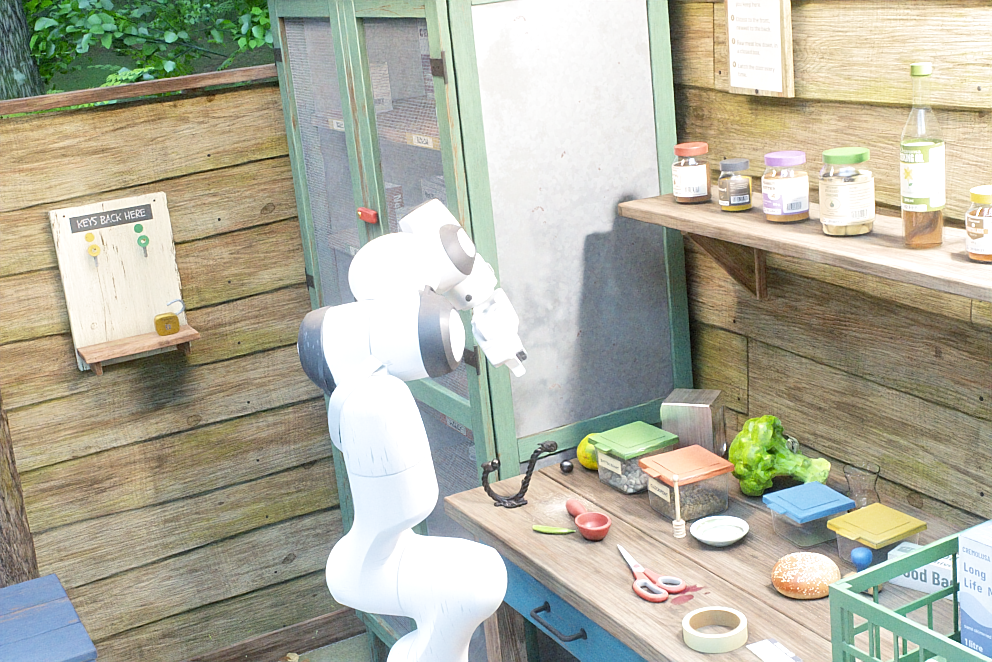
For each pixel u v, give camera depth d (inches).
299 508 150.30
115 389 138.47
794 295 102.05
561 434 109.35
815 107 95.56
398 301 70.46
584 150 105.55
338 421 69.05
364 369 68.97
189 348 135.74
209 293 140.75
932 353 90.37
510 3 100.18
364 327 69.55
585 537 93.04
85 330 133.91
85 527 139.79
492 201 102.69
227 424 144.79
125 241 134.02
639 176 108.37
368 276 71.81
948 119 84.90
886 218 89.14
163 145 135.75
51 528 138.23
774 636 78.44
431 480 70.56
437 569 71.22
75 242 131.81
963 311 86.83
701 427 102.16
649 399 113.13
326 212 134.18
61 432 136.60
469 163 100.76
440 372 70.22
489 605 71.33
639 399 112.65
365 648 152.00
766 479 95.02
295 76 128.60
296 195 133.69
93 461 138.85
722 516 92.59
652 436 100.77
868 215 84.80
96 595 141.68
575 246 106.88
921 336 91.02
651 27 105.76
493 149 101.88
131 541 142.19
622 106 106.37
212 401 143.29
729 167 94.60
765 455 94.95
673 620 81.39
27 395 134.21
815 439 103.14
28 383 134.10
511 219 103.75
